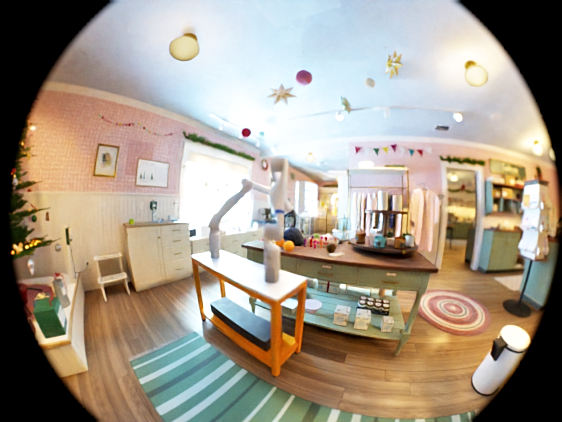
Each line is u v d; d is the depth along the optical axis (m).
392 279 0.830
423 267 0.715
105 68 0.540
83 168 0.928
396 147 2.623
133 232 1.381
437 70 0.751
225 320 1.080
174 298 1.502
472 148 1.697
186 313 1.291
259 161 4.278
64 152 0.623
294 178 6.229
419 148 2.375
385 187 2.571
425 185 2.385
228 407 0.456
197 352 0.840
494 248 1.329
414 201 2.271
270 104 2.075
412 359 0.669
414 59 0.777
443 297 1.316
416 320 1.100
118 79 0.807
